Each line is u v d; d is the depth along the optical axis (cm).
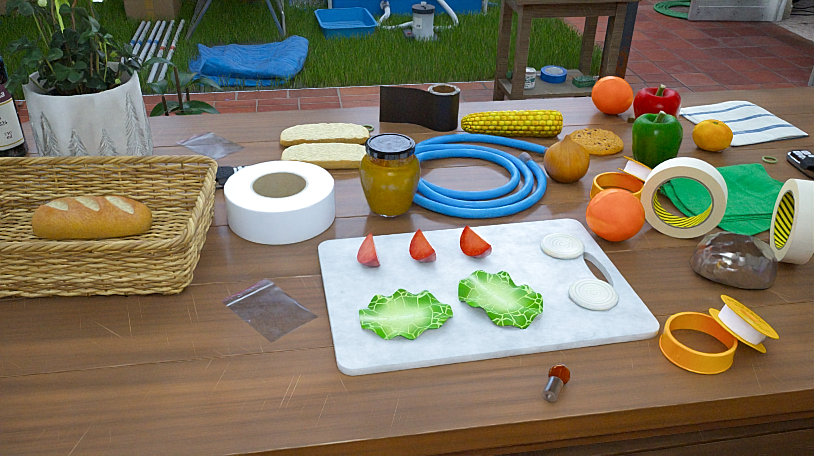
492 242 97.7
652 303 88.4
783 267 95.6
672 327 83.5
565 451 106.4
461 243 94.9
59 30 104.1
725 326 79.1
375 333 80.9
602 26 462.9
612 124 136.0
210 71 356.8
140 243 81.9
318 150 119.0
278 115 137.0
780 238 98.0
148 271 85.0
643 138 115.2
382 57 389.7
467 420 71.4
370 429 70.2
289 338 81.6
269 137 128.3
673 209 108.5
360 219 104.4
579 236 99.4
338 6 462.8
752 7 471.0
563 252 94.5
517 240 98.2
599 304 85.1
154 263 83.7
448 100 128.5
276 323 83.8
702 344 81.9
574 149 112.4
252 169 105.6
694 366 77.5
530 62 379.5
